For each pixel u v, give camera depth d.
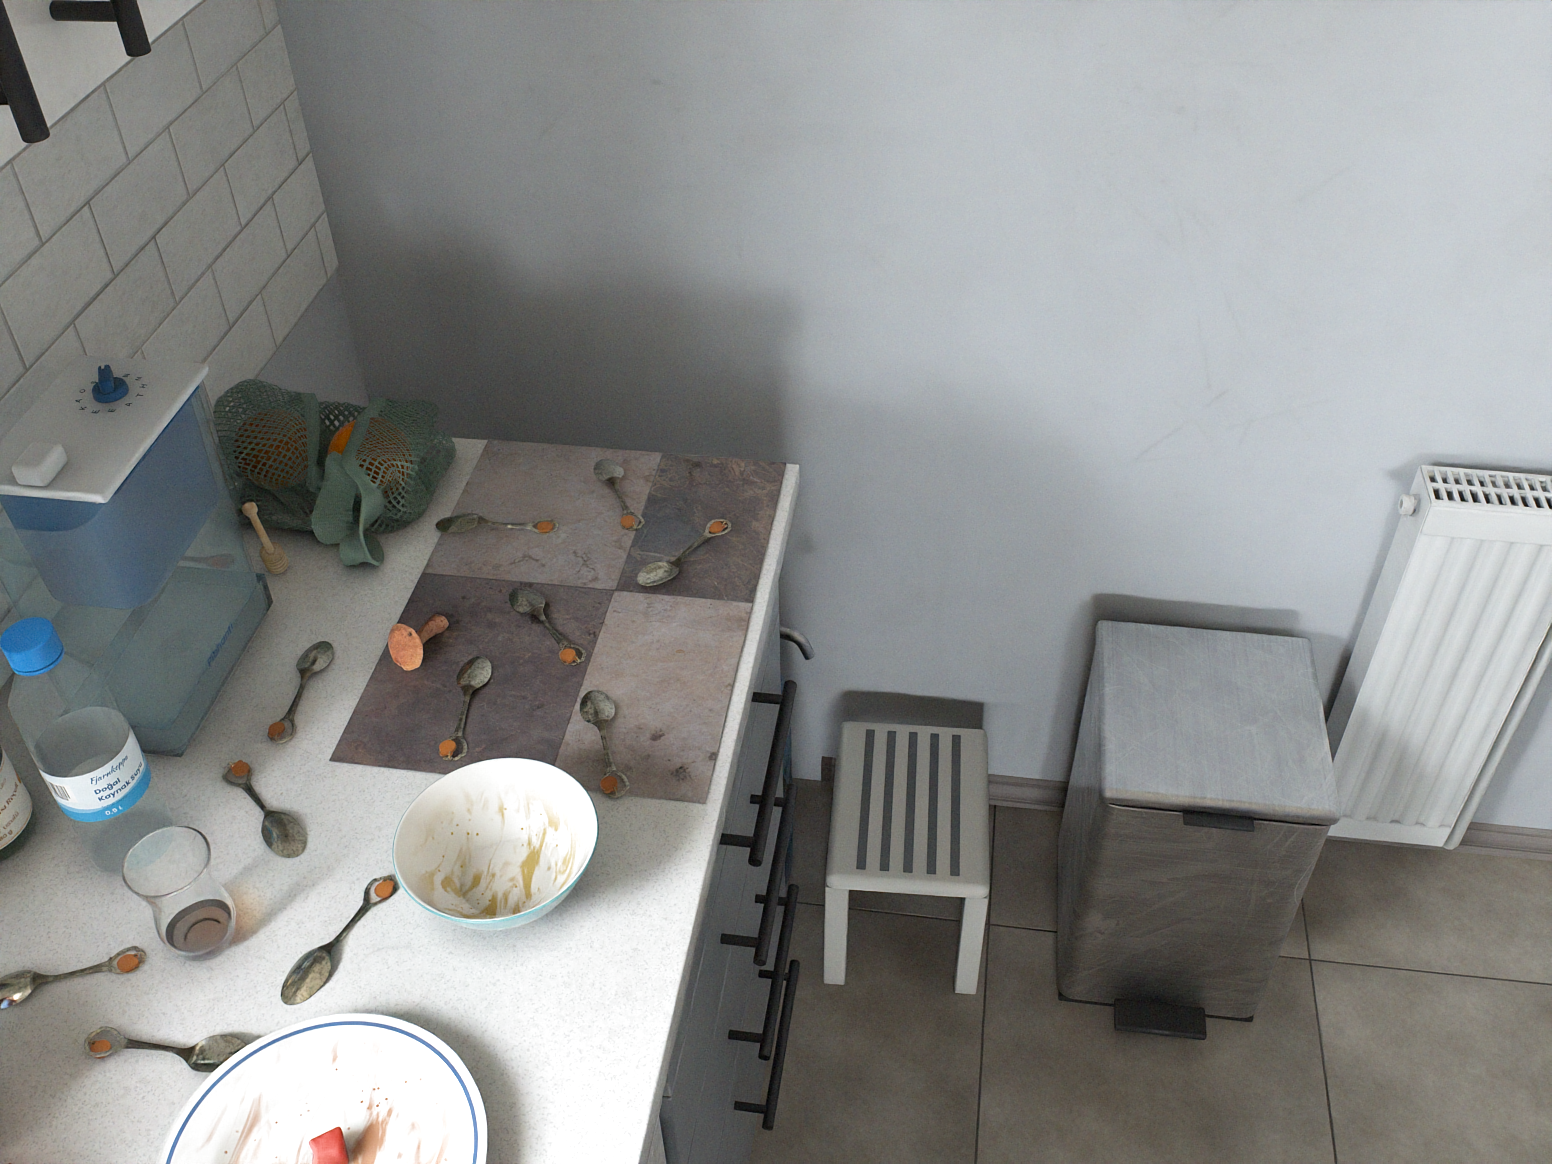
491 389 1.809
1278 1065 1.856
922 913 2.045
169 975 0.956
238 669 1.171
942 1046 1.889
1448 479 1.618
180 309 1.378
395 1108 0.876
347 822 1.051
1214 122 1.437
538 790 1.015
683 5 1.439
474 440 1.399
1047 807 2.175
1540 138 1.393
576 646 1.179
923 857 1.837
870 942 2.011
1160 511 1.779
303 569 1.262
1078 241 1.549
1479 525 1.591
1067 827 1.991
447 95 1.545
